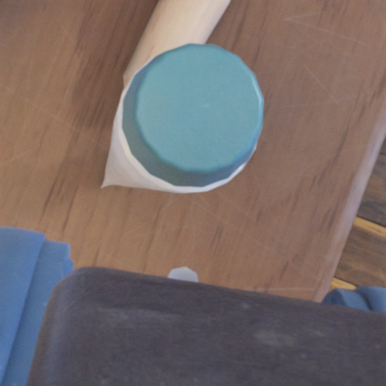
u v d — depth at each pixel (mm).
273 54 324
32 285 125
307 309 72
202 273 321
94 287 69
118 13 321
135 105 206
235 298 71
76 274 71
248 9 324
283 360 65
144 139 206
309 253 324
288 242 323
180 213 321
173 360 63
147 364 62
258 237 322
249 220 322
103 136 320
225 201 322
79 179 319
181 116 206
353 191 326
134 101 207
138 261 319
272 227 323
